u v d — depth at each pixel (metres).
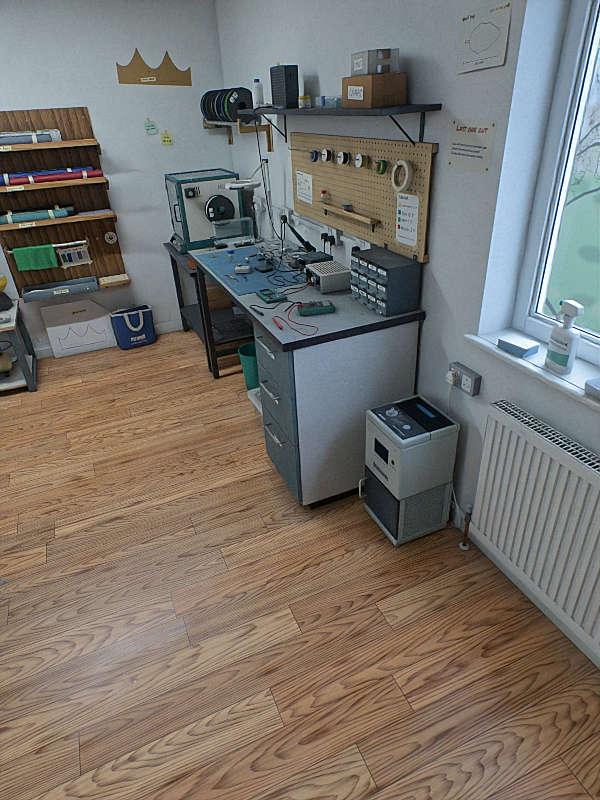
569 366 1.571
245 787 1.477
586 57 1.440
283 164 3.114
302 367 2.014
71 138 3.535
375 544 2.220
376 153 2.131
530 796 1.424
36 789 1.509
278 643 1.848
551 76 1.512
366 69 1.795
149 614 1.986
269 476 2.660
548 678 1.692
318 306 2.146
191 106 3.739
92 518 2.468
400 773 1.484
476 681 1.694
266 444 2.643
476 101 1.617
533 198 1.687
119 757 1.564
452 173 1.790
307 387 2.067
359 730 1.586
